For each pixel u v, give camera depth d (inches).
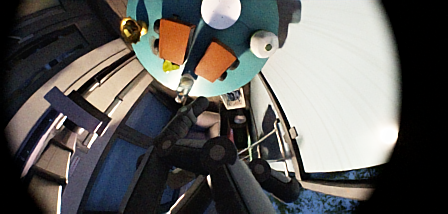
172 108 77.38
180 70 14.24
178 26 7.25
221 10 6.32
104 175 24.47
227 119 76.54
